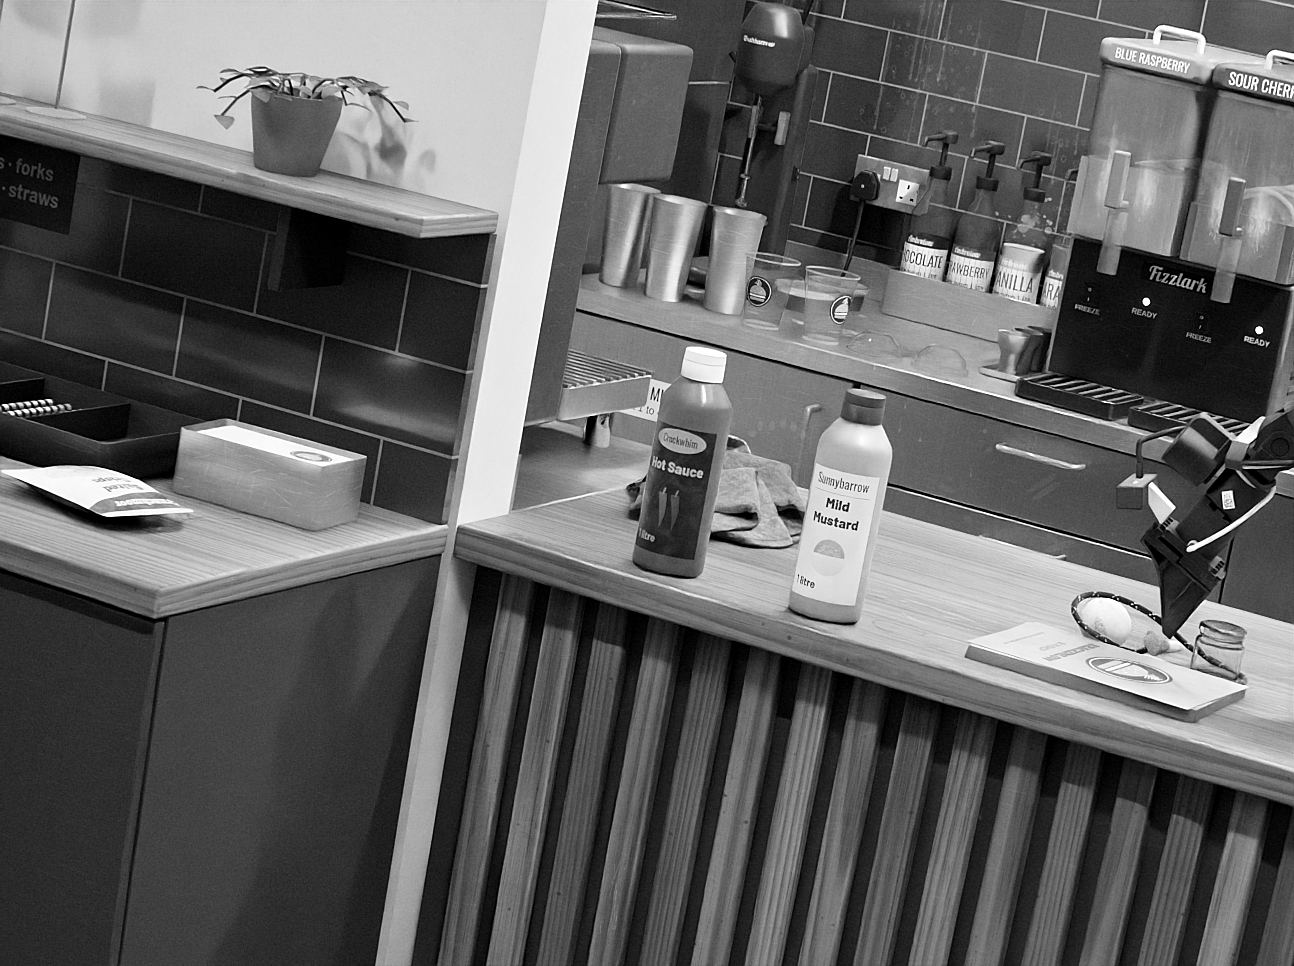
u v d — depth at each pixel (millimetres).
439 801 4197
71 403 4201
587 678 4065
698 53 6517
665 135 4528
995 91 6481
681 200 6177
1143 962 3806
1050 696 3778
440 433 4026
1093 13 6379
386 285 4035
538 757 4106
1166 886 3784
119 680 3587
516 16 3952
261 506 3913
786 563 4179
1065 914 3840
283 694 3819
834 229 6656
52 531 3678
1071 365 5937
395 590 3985
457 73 3993
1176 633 4039
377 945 4164
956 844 3887
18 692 3648
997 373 5972
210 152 4041
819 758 3957
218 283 4136
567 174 4319
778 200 6443
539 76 3963
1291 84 5654
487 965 4172
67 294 4235
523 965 4173
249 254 4112
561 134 4045
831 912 3964
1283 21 6224
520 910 4142
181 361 4172
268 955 3934
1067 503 5784
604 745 4066
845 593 3913
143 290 4185
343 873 4044
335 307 4068
